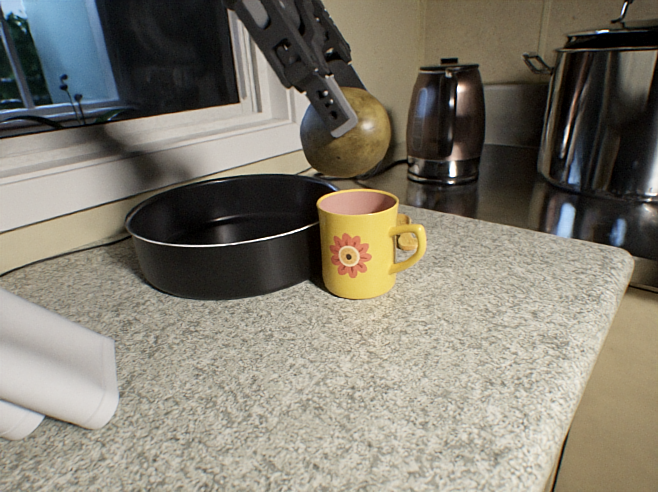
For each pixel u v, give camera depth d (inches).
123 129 29.30
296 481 10.61
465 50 45.24
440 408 12.50
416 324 16.35
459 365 14.13
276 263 18.27
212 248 17.33
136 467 11.22
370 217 16.39
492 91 44.48
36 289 20.61
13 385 10.37
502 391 12.98
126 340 16.41
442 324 16.27
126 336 16.65
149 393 13.71
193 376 14.34
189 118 32.85
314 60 10.45
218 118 34.46
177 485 10.68
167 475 10.95
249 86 36.34
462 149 32.56
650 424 24.27
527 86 42.16
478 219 26.33
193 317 17.63
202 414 12.78
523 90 42.53
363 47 41.18
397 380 13.65
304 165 38.75
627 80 25.56
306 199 26.37
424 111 32.35
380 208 19.12
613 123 26.78
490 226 24.72
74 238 25.21
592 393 25.86
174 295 19.37
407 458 11.03
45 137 25.92
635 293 22.38
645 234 23.54
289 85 10.78
